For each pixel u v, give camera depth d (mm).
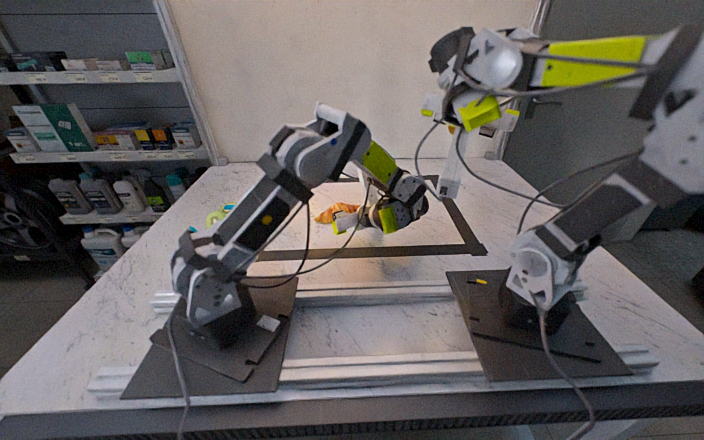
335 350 445
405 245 658
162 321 491
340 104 972
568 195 1786
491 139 1065
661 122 232
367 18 825
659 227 2112
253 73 899
